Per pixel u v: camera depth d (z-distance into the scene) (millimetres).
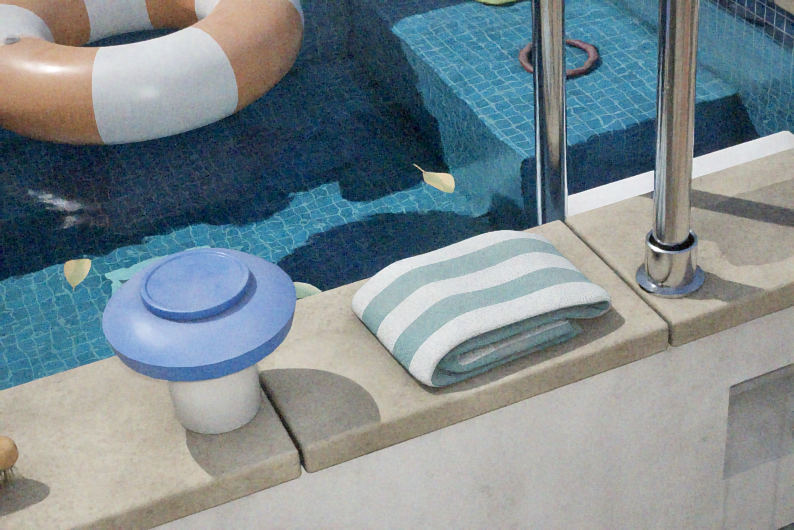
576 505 1520
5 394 1395
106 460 1302
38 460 1309
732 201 1590
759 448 1642
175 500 1263
